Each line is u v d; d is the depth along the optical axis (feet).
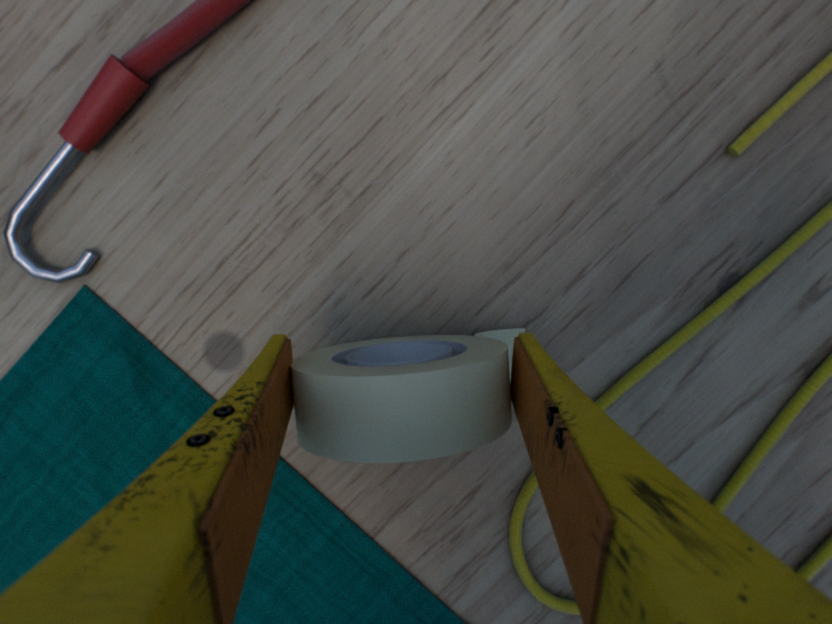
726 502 0.583
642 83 0.548
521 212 0.562
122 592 0.221
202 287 0.569
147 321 0.573
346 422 0.408
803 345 0.578
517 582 0.606
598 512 0.278
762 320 0.575
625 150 0.555
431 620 0.607
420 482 0.593
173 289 0.569
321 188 0.558
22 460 0.586
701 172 0.558
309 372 0.427
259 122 0.551
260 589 0.603
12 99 0.548
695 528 0.257
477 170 0.557
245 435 0.332
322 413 0.419
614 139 0.554
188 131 0.552
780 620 0.211
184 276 0.568
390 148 0.554
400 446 0.402
